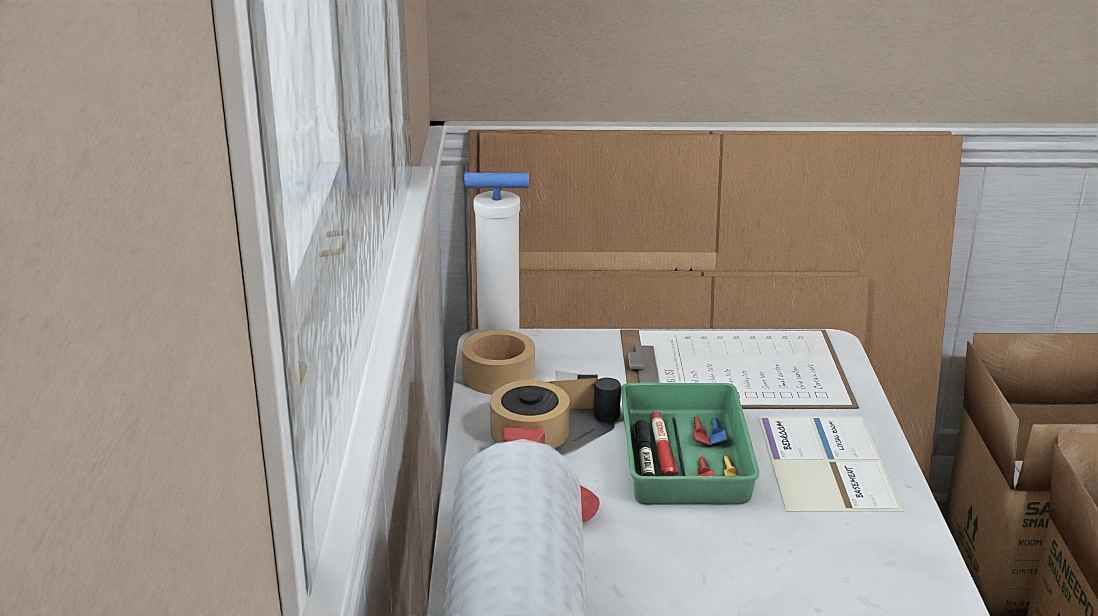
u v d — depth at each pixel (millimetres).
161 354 685
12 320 490
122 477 621
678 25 2359
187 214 736
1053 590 2236
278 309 914
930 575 1433
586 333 1940
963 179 2493
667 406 1729
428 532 2268
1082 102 2436
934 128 2426
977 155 2463
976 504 2523
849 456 1643
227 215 832
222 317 819
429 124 2419
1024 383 2584
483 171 2420
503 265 1823
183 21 727
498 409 1643
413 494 1986
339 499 1154
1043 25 2367
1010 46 2385
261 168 856
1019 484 2314
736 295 2477
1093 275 2592
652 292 2473
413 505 1986
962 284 2598
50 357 528
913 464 1631
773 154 2418
